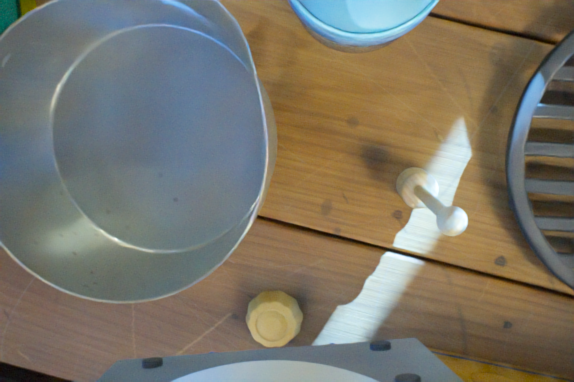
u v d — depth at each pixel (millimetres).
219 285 362
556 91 328
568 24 323
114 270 317
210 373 93
